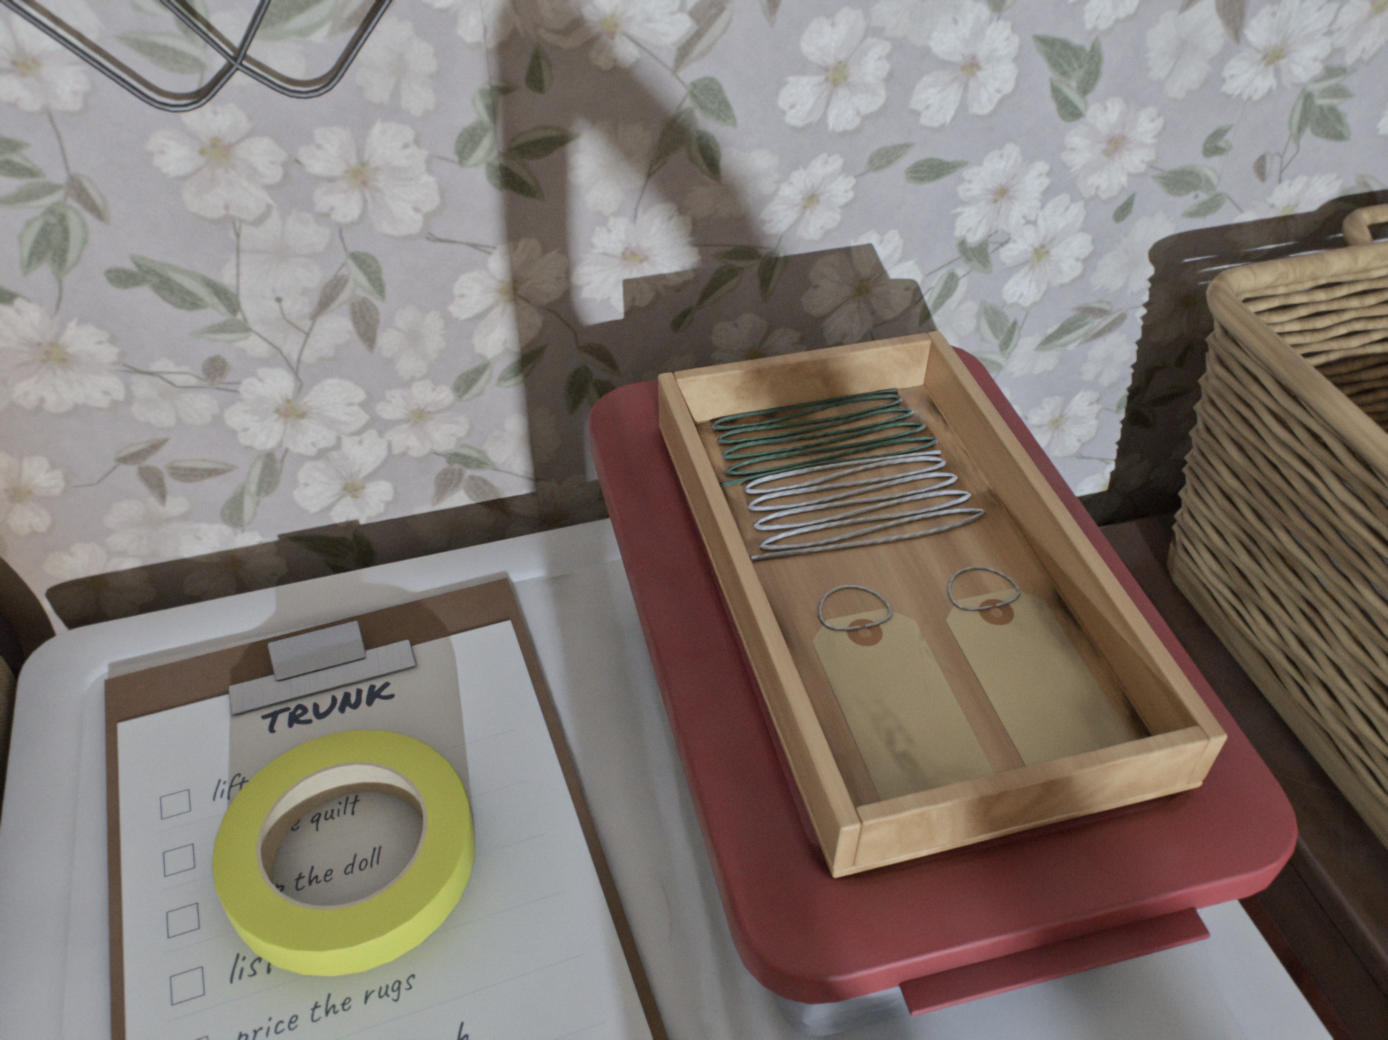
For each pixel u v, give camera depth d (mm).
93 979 541
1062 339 836
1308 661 742
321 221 618
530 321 697
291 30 550
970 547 555
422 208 629
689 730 482
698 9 599
